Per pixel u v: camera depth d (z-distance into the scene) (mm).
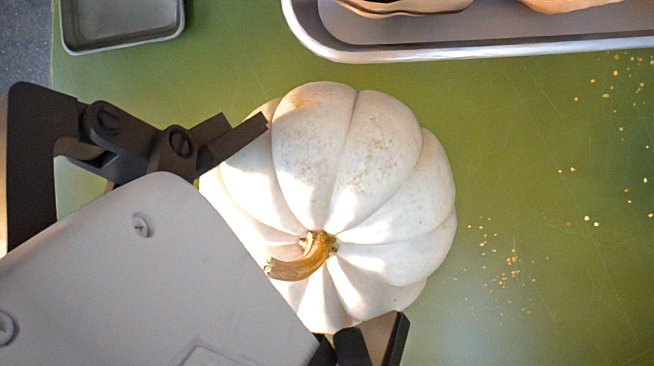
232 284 96
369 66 329
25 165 93
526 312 303
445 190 179
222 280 95
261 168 169
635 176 312
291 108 180
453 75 326
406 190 170
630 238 306
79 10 339
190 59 334
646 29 321
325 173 163
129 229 85
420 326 305
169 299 81
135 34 334
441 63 327
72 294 67
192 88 331
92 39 335
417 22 328
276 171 168
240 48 334
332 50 263
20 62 1270
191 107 330
